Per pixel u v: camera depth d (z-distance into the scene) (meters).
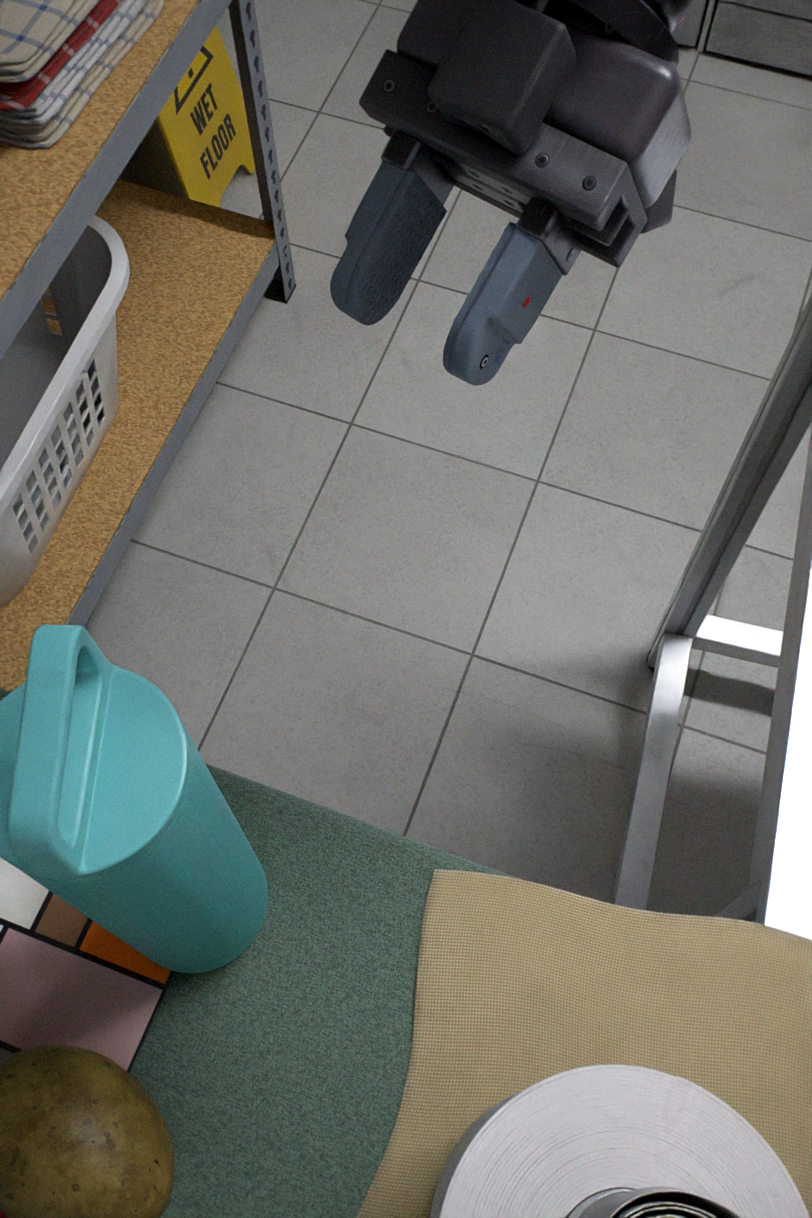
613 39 0.360
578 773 1.509
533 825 1.480
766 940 0.565
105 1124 0.470
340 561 1.648
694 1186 0.391
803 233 1.902
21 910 0.571
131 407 1.598
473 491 1.696
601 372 1.786
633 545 1.654
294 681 1.570
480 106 0.349
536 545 1.656
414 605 1.617
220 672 1.577
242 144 1.917
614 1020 0.548
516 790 1.500
